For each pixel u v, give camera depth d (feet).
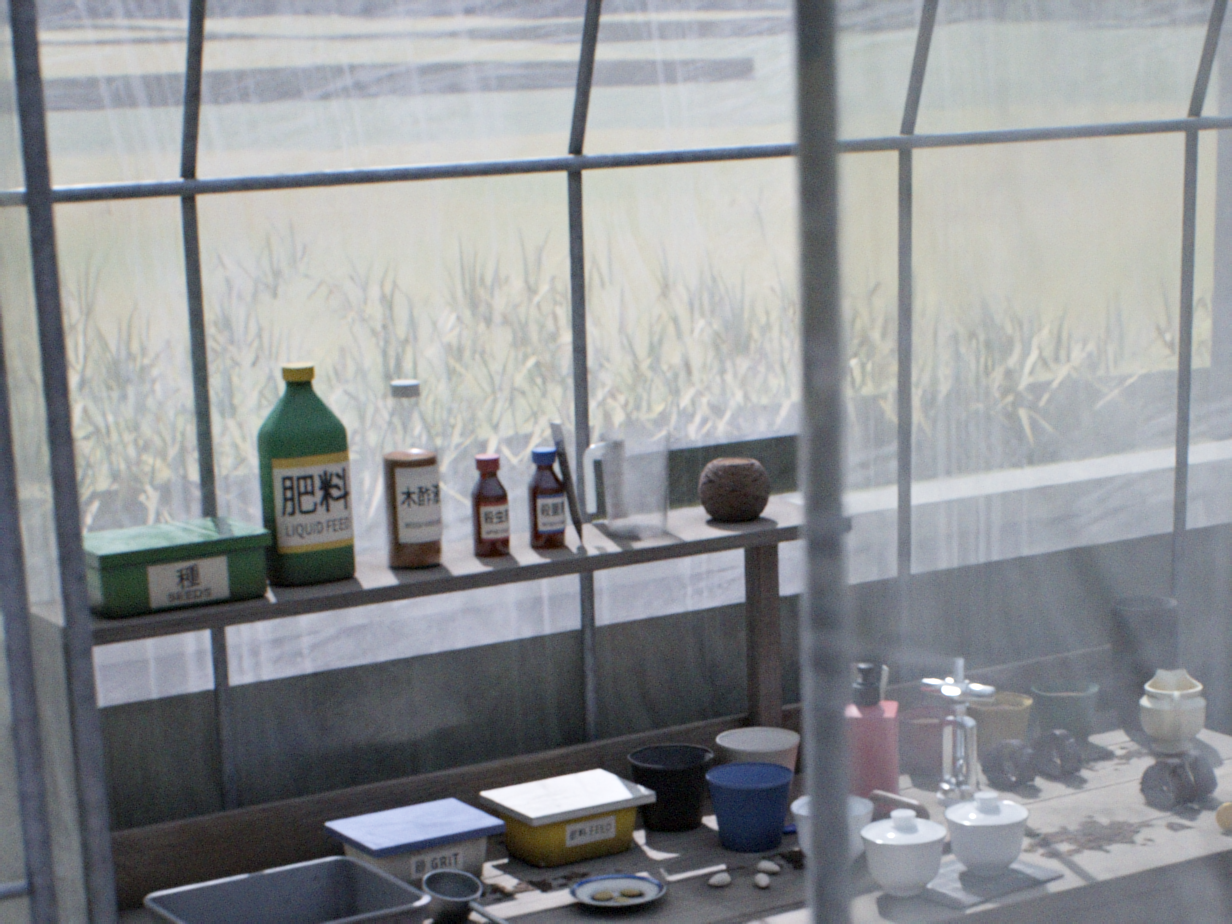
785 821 11.960
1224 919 11.589
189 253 10.735
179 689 11.482
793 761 12.068
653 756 12.006
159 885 11.043
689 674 12.863
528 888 11.150
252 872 11.257
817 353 4.582
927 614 13.559
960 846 11.106
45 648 10.472
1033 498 13.722
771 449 12.552
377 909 10.469
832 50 4.467
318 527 10.657
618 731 12.714
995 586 13.757
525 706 12.413
